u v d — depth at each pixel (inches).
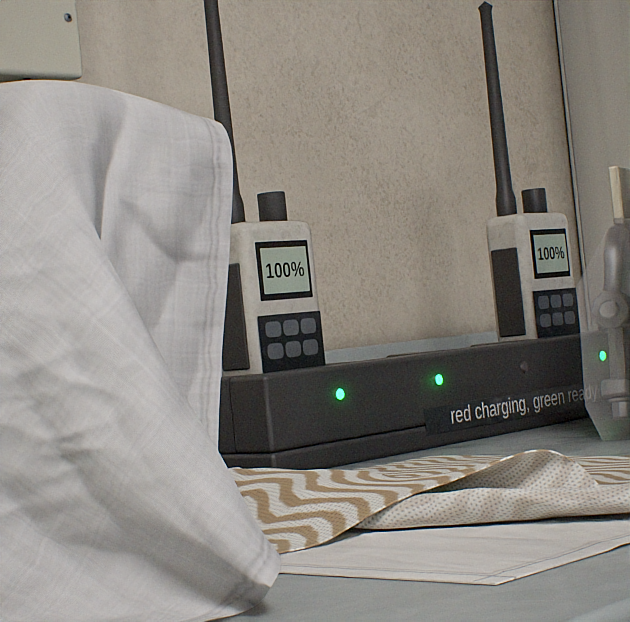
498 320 41.90
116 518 16.98
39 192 17.60
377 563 19.41
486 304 53.78
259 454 32.78
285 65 47.81
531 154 56.32
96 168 18.87
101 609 17.23
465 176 53.55
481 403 37.40
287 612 16.85
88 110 18.81
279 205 35.58
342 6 49.86
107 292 17.17
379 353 48.81
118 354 16.86
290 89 47.88
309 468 33.18
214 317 20.46
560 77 57.99
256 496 23.99
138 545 17.14
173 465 16.58
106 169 19.06
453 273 52.67
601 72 56.50
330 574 18.97
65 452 16.95
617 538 19.42
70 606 17.27
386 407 35.03
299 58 48.27
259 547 16.62
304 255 35.36
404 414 35.44
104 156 19.03
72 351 16.88
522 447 33.93
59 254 17.24
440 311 52.02
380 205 50.35
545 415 39.16
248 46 46.77
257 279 34.31
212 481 16.69
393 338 50.26
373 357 48.60
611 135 56.37
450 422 36.53
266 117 47.06
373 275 49.84
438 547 20.23
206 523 16.50
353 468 33.07
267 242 34.60
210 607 17.03
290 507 22.97
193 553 16.78
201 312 20.33
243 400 32.96
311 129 48.39
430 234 51.99
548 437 35.82
